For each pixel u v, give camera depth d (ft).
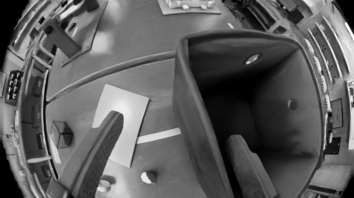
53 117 0.824
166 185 0.934
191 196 0.933
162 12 1.305
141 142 0.992
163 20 1.292
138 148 0.978
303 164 0.360
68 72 0.985
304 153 0.437
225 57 0.365
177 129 1.057
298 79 0.467
